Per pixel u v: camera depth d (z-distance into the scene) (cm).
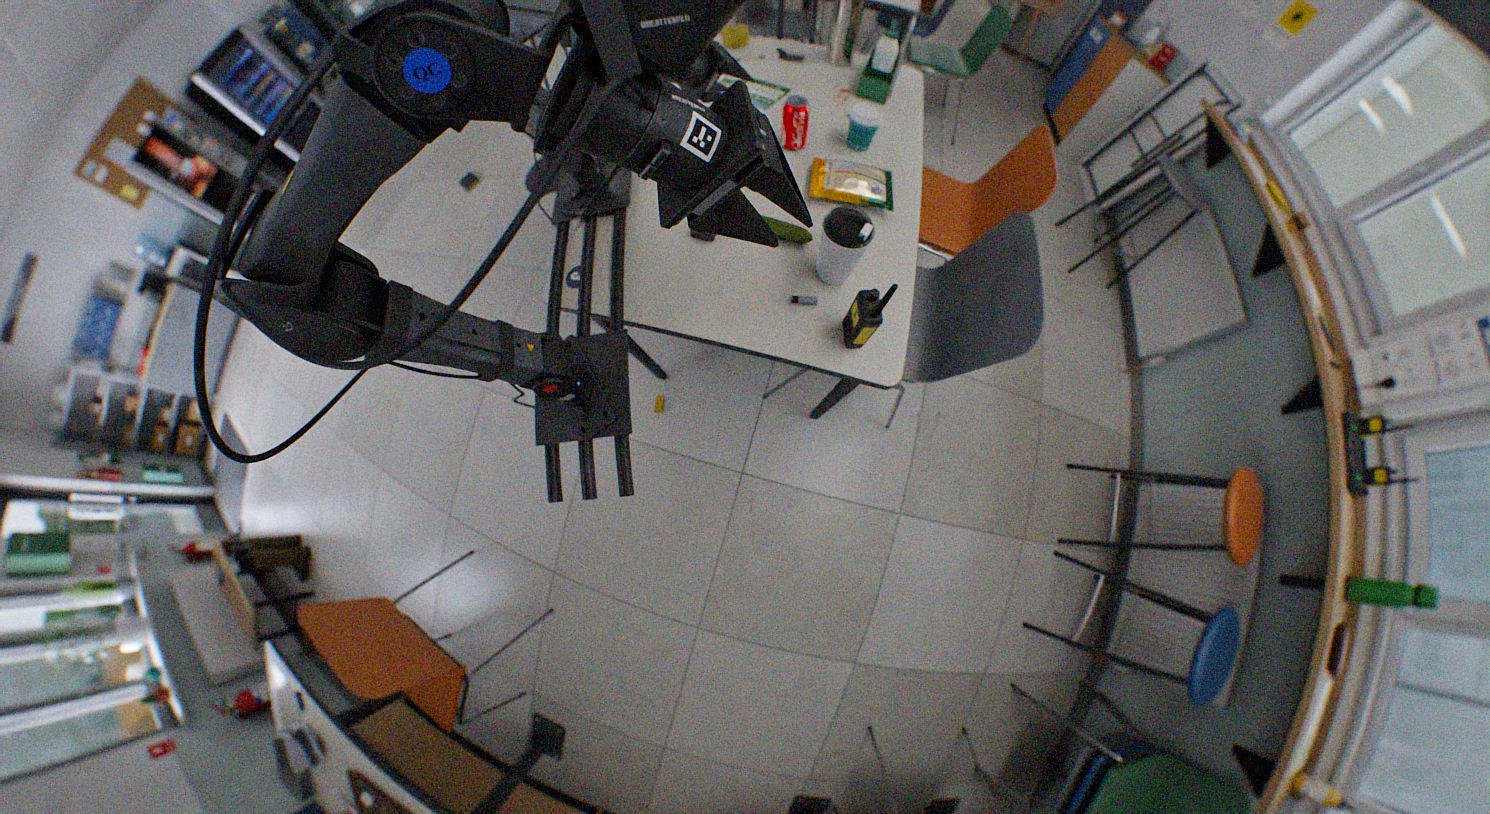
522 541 117.9
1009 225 63.1
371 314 18.0
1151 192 117.8
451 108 8.6
